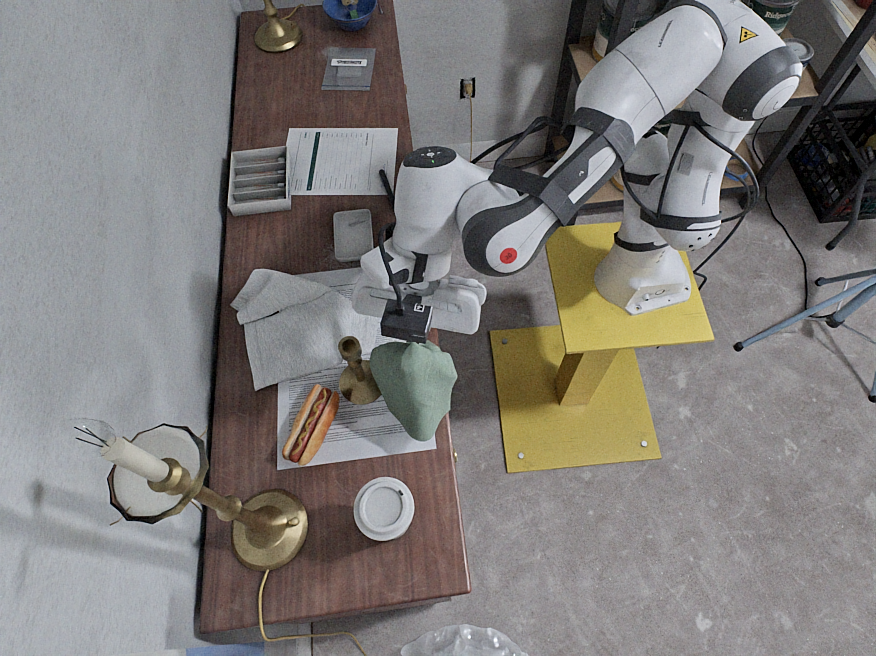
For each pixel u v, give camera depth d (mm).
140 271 949
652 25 732
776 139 2641
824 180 2463
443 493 1070
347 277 1293
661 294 1351
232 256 1322
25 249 675
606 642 1693
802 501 1881
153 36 1116
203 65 1393
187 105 1254
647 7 1839
